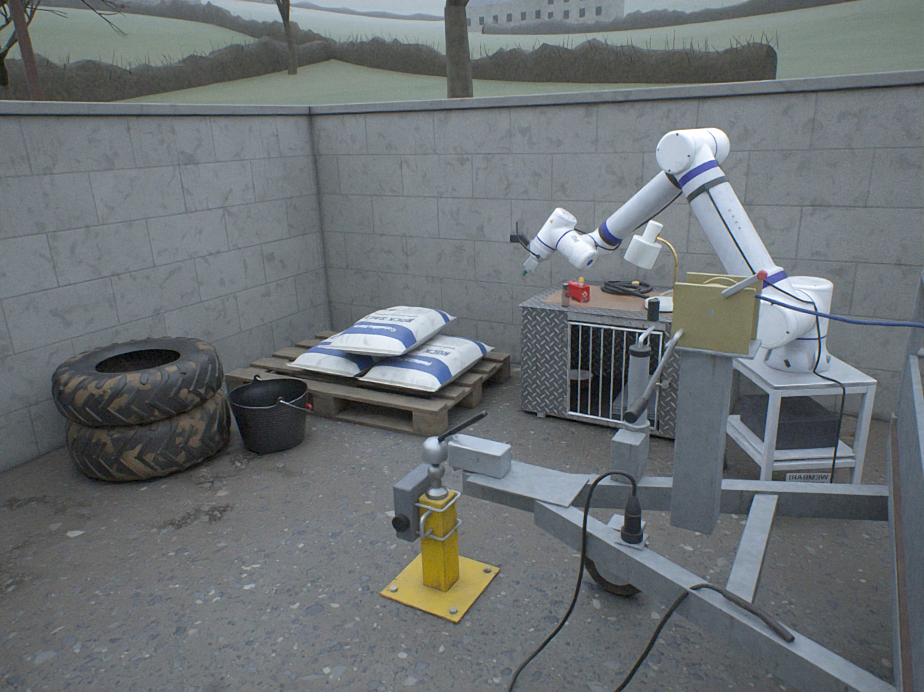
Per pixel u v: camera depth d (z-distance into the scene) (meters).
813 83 2.736
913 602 1.139
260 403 3.052
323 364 3.253
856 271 2.866
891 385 2.925
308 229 4.120
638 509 1.471
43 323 2.848
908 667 1.073
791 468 2.235
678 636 1.792
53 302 2.872
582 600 1.931
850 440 2.814
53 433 2.944
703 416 1.436
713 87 2.911
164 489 2.604
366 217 4.026
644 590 1.445
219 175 3.510
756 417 2.375
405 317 3.297
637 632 1.808
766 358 2.320
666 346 1.416
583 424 3.027
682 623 1.836
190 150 3.345
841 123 2.746
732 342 1.353
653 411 2.972
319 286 4.269
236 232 3.649
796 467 2.234
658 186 2.441
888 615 1.853
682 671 1.681
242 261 3.709
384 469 2.691
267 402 3.066
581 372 3.407
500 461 1.749
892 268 2.802
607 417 3.014
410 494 1.884
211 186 3.476
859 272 2.862
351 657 1.755
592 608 1.899
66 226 2.879
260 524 2.351
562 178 3.368
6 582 2.110
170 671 1.738
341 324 4.367
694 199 2.187
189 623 1.899
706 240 3.119
